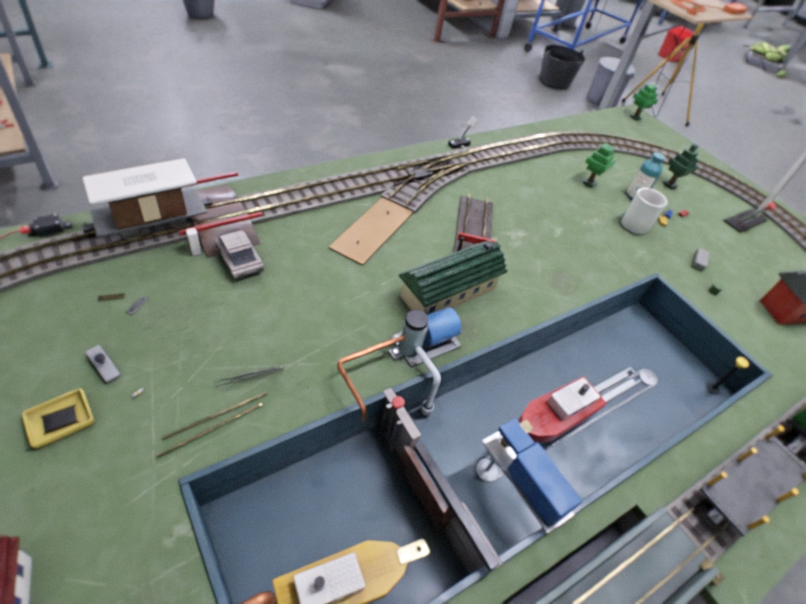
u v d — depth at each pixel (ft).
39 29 11.089
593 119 5.846
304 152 9.178
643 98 5.761
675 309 3.985
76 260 3.289
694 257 4.285
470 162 4.707
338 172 4.416
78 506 2.334
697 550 2.533
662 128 5.961
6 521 2.244
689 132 12.100
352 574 2.309
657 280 4.049
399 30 13.828
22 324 2.948
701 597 2.523
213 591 2.186
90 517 2.310
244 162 8.723
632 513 2.788
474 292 3.566
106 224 3.316
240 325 3.170
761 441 2.878
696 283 4.086
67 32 11.157
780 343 3.750
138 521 2.330
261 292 3.375
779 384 3.469
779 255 4.532
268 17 13.207
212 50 11.464
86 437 2.558
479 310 3.543
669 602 2.302
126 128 8.935
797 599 5.030
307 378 2.981
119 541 2.262
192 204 3.566
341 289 3.494
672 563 2.502
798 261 4.514
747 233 4.698
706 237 4.552
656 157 4.471
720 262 4.327
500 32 14.322
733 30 18.924
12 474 2.383
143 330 3.042
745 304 3.997
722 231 4.657
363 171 4.416
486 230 4.121
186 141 8.911
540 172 4.886
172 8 12.799
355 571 2.325
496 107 11.475
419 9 15.219
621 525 2.898
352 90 11.054
